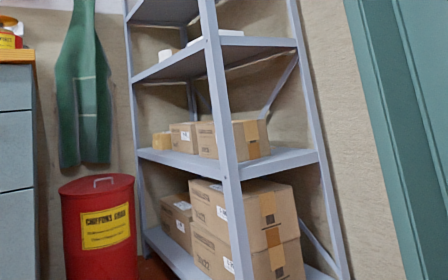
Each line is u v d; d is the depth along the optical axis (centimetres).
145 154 125.2
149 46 156.7
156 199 141.0
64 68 129.2
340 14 83.3
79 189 100.6
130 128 142.6
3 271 62.2
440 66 76.0
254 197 78.4
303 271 81.2
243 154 80.3
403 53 81.7
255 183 91.1
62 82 127.0
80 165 129.0
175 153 111.2
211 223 89.4
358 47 77.8
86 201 97.0
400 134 72.7
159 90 153.9
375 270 76.1
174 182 146.9
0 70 69.9
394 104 74.3
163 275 114.0
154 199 140.5
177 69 128.1
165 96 154.7
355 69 79.7
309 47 93.1
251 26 118.2
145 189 139.6
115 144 137.7
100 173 132.0
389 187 71.7
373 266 76.6
